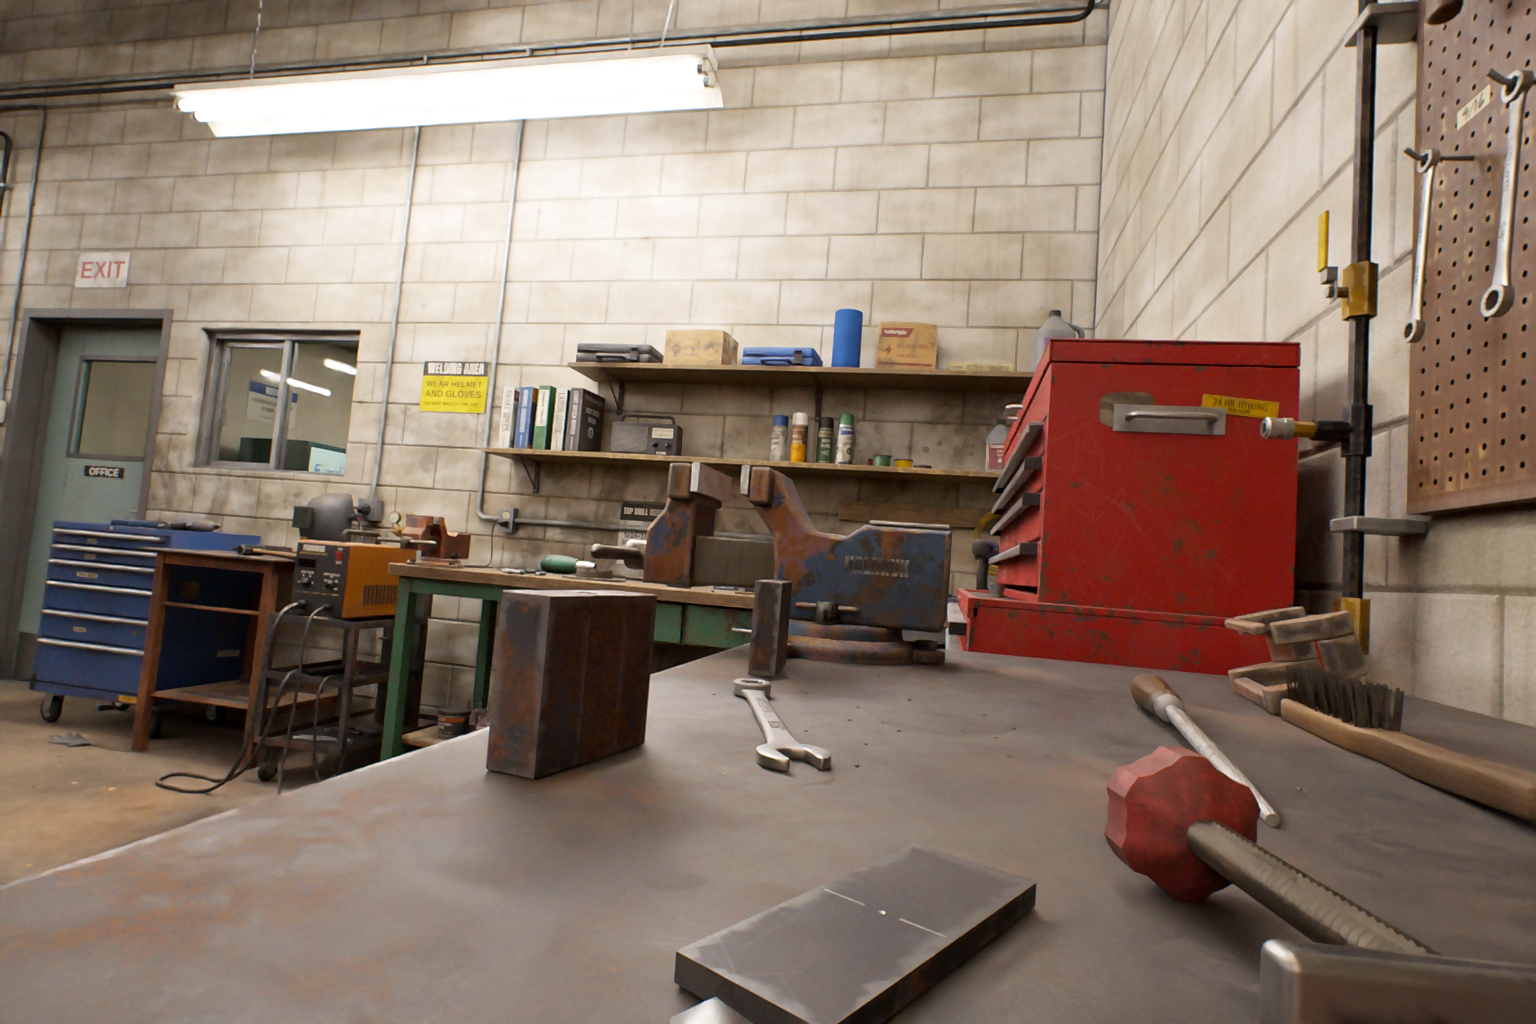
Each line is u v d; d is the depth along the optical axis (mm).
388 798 262
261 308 4037
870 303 3345
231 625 3731
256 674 3138
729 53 3588
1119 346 1141
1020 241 3231
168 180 4248
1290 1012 95
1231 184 1596
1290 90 1329
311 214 4021
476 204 3811
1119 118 2860
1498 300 664
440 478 3722
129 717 3765
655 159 3622
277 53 4159
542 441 3380
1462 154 815
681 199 3576
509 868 213
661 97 3054
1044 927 202
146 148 4301
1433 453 831
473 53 3871
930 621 780
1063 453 1145
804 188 3453
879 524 803
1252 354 1101
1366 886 250
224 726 3740
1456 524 826
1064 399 1151
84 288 4312
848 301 3366
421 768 299
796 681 610
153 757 3172
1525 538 727
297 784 2984
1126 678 806
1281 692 612
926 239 3316
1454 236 819
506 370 3694
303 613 3005
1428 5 800
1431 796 382
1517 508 740
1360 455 910
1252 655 1024
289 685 3596
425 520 2826
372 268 3909
